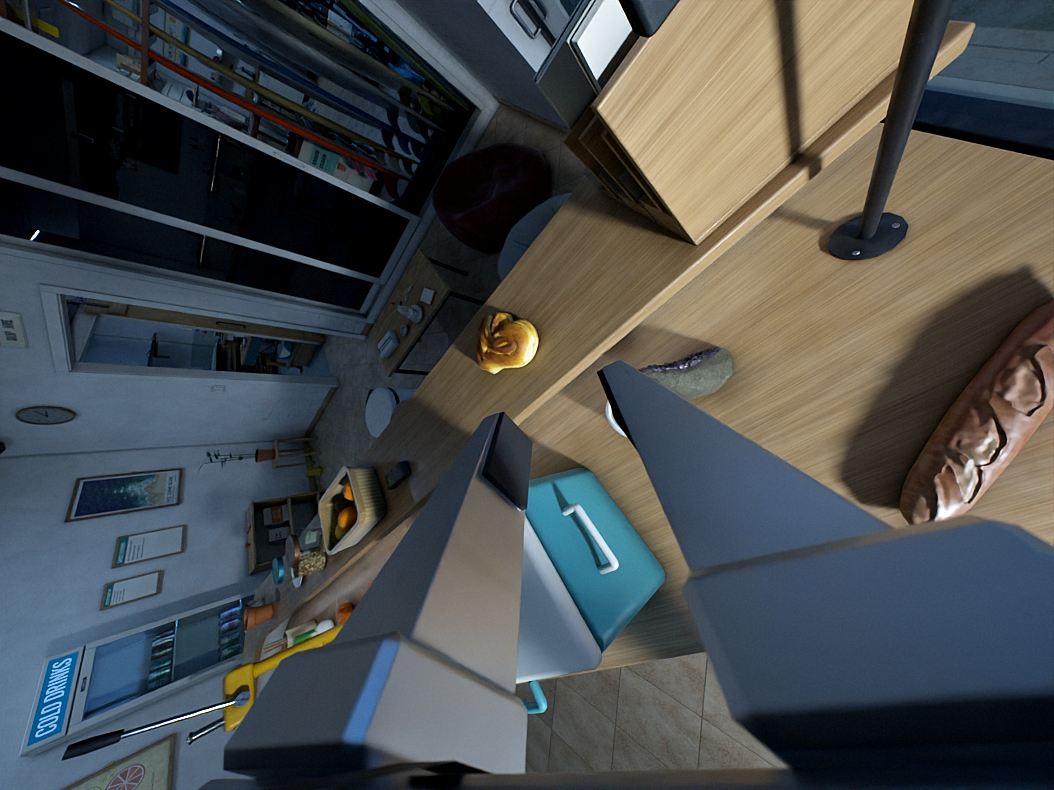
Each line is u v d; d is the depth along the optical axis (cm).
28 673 238.2
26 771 212.9
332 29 259.9
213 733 261.4
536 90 159.9
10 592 259.2
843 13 23.2
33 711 202.8
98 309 329.1
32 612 257.8
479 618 5.2
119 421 332.6
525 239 163.4
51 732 201.0
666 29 19.5
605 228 49.1
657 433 5.3
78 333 306.6
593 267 50.0
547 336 55.1
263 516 375.4
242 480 407.9
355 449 369.8
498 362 57.1
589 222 51.2
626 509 58.3
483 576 5.8
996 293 33.7
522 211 195.8
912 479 34.8
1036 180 32.6
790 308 45.0
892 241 38.6
